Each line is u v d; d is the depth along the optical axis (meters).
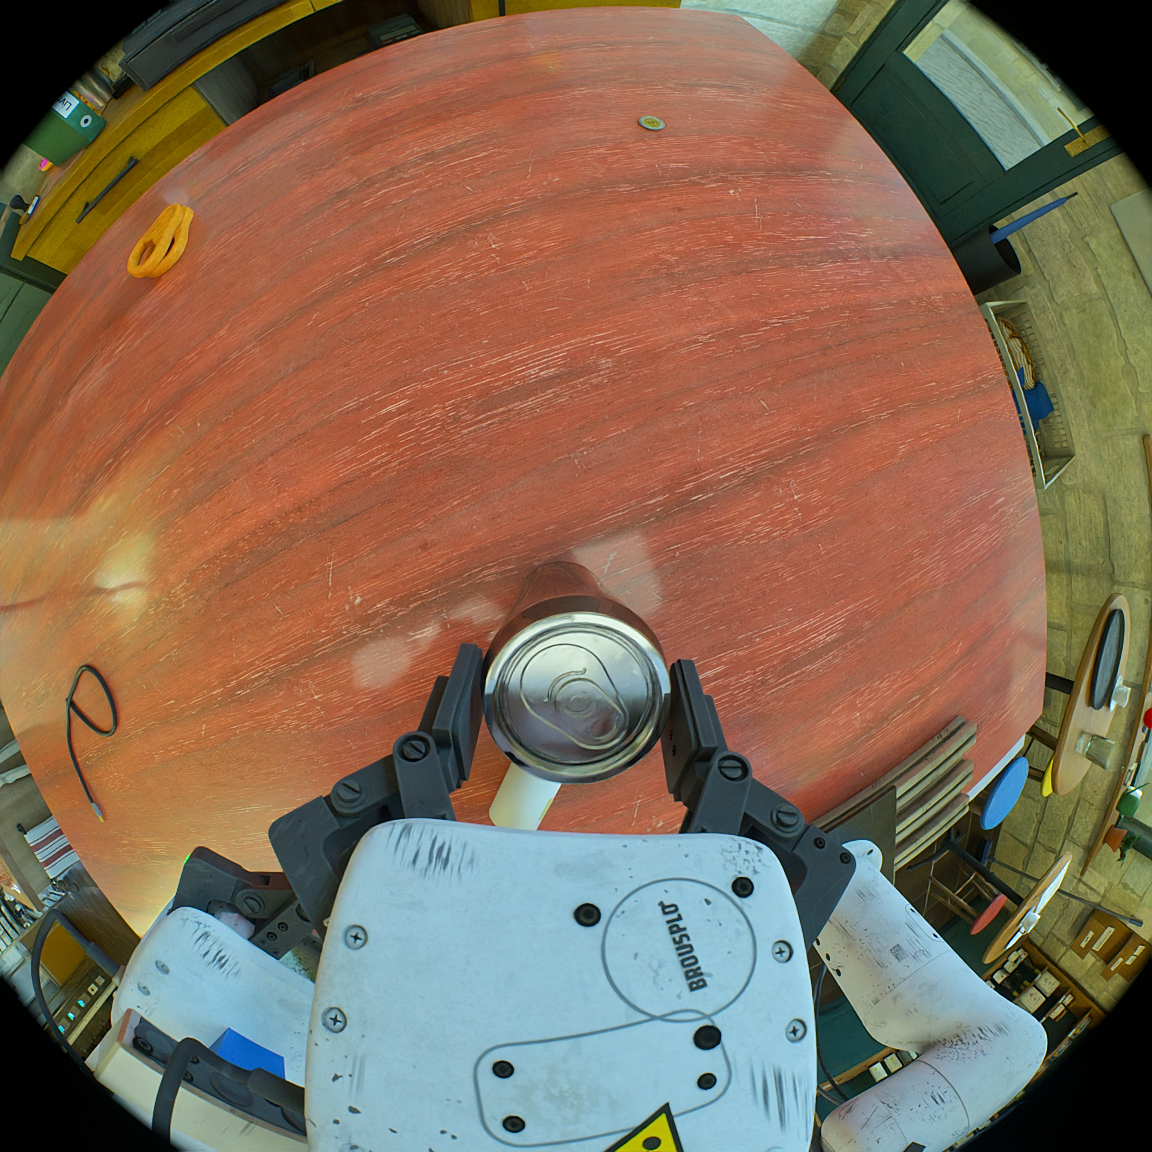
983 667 0.332
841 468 0.298
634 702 0.131
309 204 0.247
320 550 0.283
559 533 0.292
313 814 0.086
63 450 0.248
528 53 0.233
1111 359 0.455
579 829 0.317
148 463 0.263
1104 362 0.491
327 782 0.302
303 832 0.081
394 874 0.066
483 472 0.285
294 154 0.235
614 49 0.236
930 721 0.332
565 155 0.257
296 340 0.264
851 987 0.179
